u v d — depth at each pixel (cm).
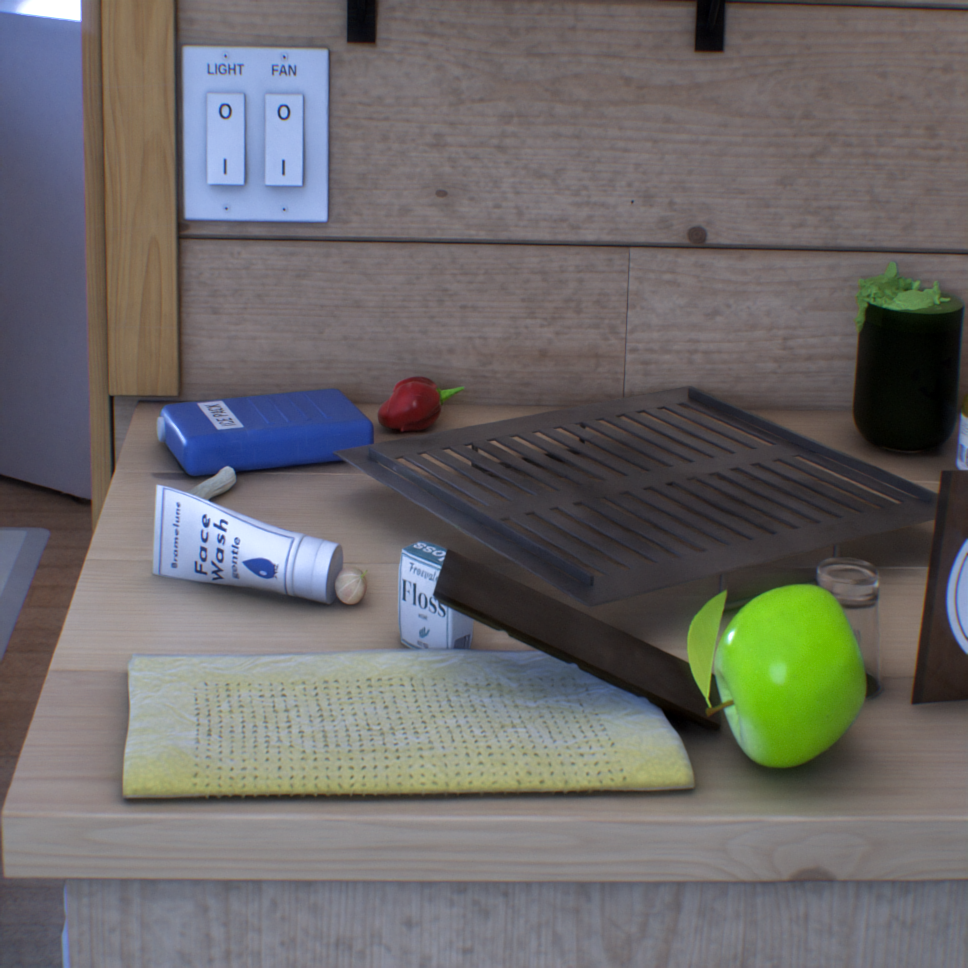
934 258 166.2
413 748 109.1
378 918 107.3
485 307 165.5
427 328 165.8
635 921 108.1
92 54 158.6
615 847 105.6
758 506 138.1
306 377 166.4
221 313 164.7
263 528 129.2
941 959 109.5
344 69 160.2
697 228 164.7
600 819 105.2
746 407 168.6
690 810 106.0
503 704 114.4
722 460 146.6
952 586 116.4
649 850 105.7
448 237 164.0
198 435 148.8
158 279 162.4
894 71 162.1
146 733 109.2
